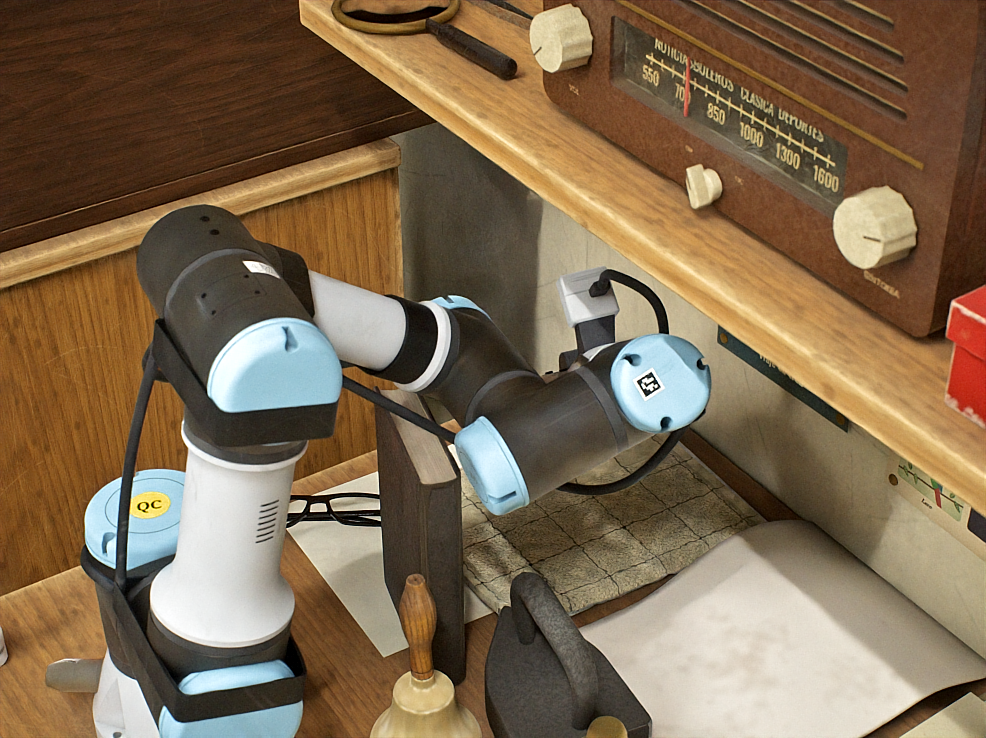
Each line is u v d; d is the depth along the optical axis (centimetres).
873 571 141.4
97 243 137.1
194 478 101.4
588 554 141.1
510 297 180.4
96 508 116.8
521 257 175.5
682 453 152.1
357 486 151.2
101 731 124.8
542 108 112.6
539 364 179.7
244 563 103.2
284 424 96.9
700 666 131.3
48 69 129.7
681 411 109.0
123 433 148.7
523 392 111.1
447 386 115.3
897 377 87.3
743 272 95.7
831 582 137.2
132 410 148.1
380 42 121.3
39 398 142.2
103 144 135.3
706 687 129.4
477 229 181.7
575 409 109.3
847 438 138.9
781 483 149.0
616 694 125.3
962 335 82.2
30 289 136.7
